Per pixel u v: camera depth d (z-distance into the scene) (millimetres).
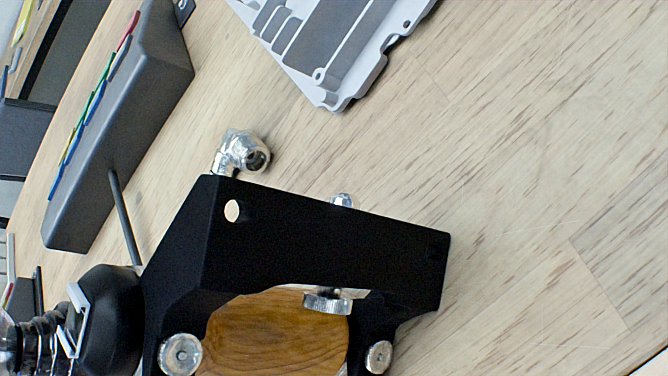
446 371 219
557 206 199
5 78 2150
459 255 227
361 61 281
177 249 166
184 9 472
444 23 256
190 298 161
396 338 241
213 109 397
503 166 219
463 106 240
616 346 171
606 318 176
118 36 602
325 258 184
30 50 1904
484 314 212
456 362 217
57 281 597
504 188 217
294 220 175
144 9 475
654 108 177
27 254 725
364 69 278
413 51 267
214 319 194
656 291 165
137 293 179
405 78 268
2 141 1800
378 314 229
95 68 642
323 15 276
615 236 180
